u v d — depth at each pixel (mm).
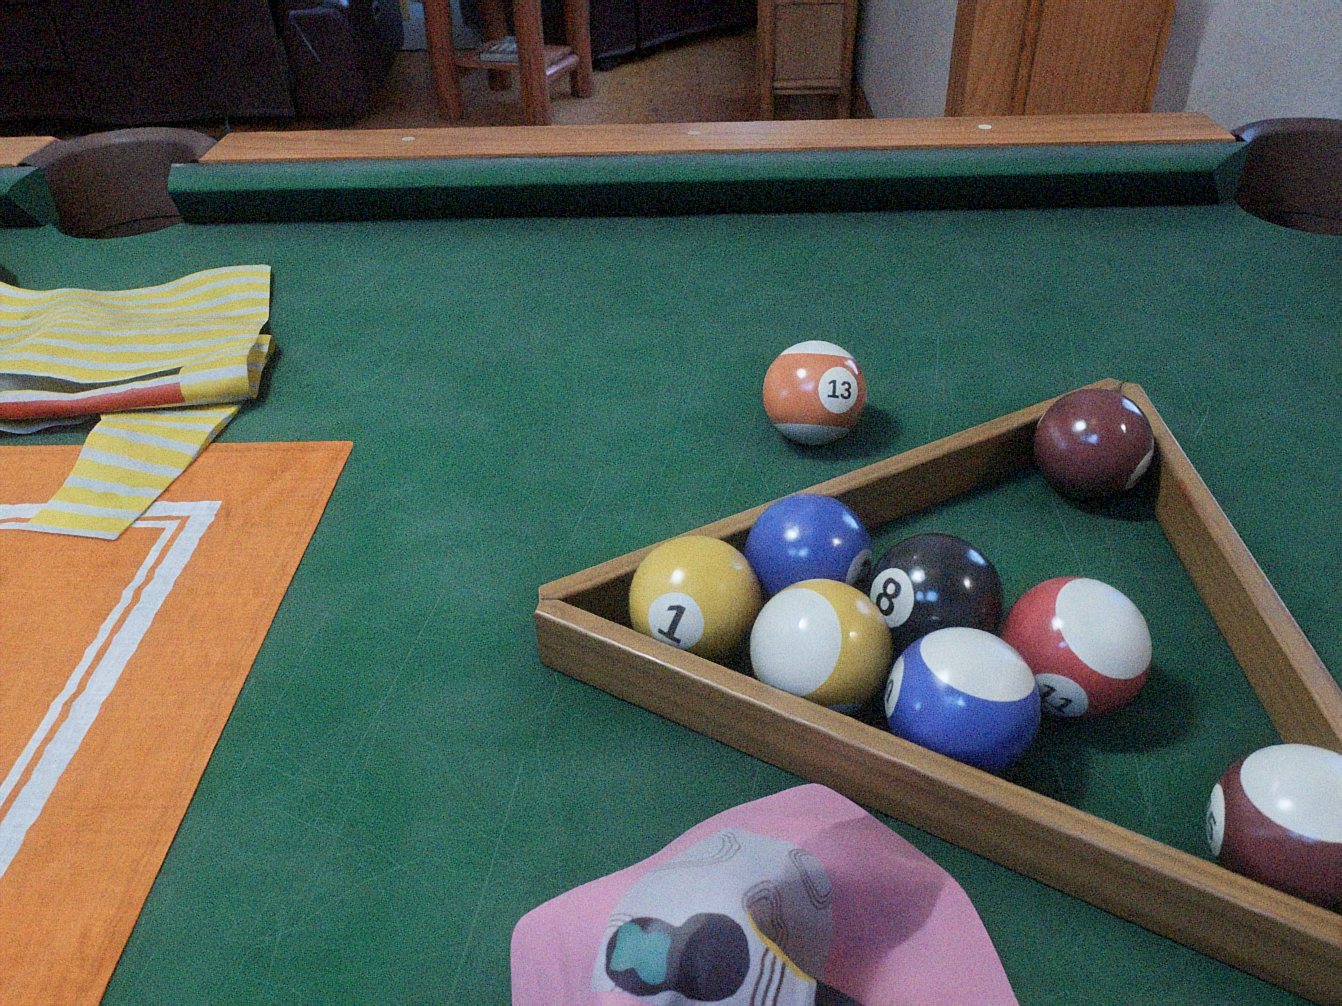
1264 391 631
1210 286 744
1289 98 1820
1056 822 355
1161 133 863
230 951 360
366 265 809
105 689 459
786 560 449
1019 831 364
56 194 911
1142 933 357
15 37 3309
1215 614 473
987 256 793
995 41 1669
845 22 3307
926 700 382
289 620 492
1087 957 351
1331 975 326
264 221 883
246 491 574
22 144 916
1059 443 523
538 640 455
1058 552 517
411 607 497
